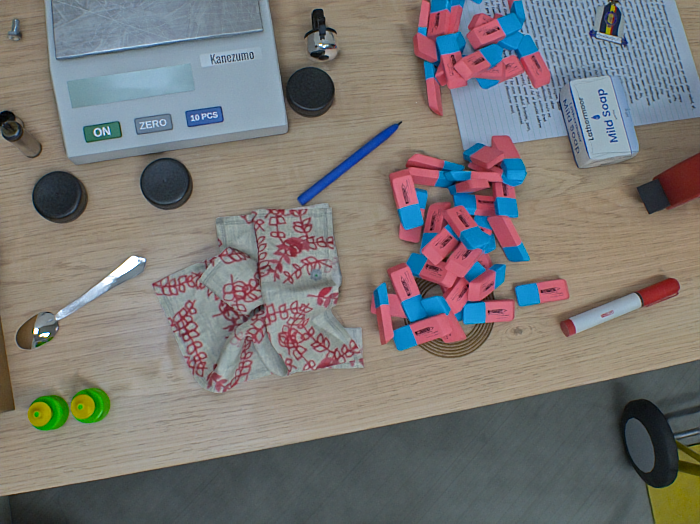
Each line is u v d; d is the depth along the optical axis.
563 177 0.718
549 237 0.704
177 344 0.648
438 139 0.712
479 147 0.693
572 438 1.568
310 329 0.651
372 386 0.658
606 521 1.540
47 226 0.656
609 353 0.687
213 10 0.640
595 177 0.722
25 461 0.614
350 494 1.498
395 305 0.666
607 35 0.748
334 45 0.687
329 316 0.663
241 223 0.673
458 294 0.654
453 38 0.699
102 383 0.634
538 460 1.551
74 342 0.639
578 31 0.751
